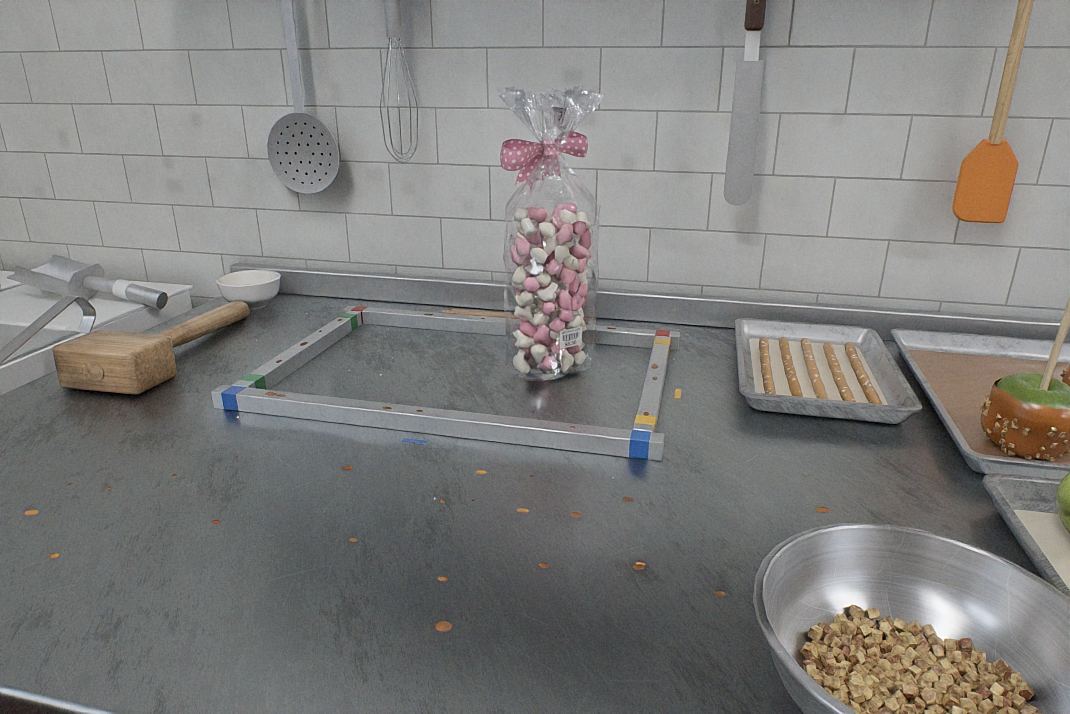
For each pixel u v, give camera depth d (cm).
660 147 92.1
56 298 106.2
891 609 42.9
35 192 117.5
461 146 98.1
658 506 56.5
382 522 54.4
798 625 41.2
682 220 94.8
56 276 107.3
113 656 41.6
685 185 93.1
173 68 103.8
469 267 104.4
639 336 89.0
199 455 63.8
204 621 44.4
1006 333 88.5
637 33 87.9
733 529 53.7
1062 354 84.7
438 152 99.2
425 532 53.2
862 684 37.1
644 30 87.6
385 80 97.2
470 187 99.9
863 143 86.5
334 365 83.6
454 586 47.6
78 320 96.7
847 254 91.6
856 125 86.0
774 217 92.0
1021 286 88.1
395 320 96.3
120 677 40.2
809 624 41.7
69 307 102.1
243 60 100.9
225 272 114.5
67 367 75.1
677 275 97.7
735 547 51.6
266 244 110.8
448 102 96.3
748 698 39.1
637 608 45.7
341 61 97.7
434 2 92.1
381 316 96.5
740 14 84.5
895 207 88.2
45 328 93.9
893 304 92.5
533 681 40.1
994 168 80.7
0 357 68.9
